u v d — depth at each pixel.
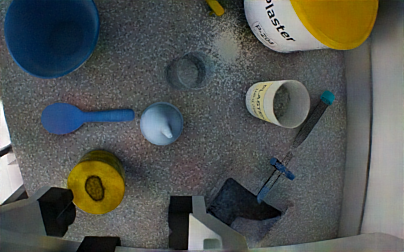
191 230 0.086
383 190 0.359
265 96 0.295
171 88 0.326
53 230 0.086
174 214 0.086
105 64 0.297
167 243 0.370
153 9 0.298
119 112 0.304
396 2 0.279
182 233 0.088
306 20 0.220
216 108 0.348
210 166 0.363
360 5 0.237
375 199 0.379
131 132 0.323
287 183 0.408
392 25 0.291
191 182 0.360
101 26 0.285
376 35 0.320
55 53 0.270
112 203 0.283
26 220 0.078
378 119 0.353
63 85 0.287
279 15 0.257
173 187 0.354
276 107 0.330
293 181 0.411
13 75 0.265
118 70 0.303
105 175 0.274
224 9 0.322
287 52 0.352
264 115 0.308
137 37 0.301
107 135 0.315
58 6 0.244
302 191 0.422
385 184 0.354
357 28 0.241
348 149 0.428
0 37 0.250
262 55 0.350
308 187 0.425
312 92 0.387
